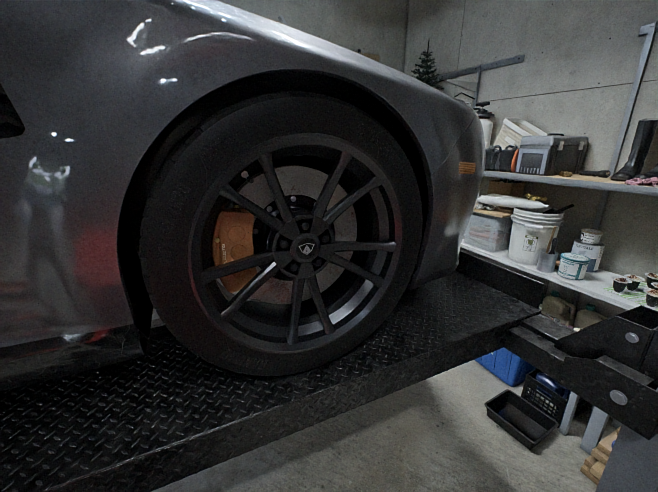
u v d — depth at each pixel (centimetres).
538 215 204.3
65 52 46.3
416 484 176.3
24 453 63.4
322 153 72.0
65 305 57.3
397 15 337.8
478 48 271.7
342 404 84.8
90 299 57.9
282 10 288.2
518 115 248.4
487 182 281.7
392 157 76.3
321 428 210.3
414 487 174.8
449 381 252.2
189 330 66.4
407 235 86.0
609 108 196.4
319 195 77.3
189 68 51.8
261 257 73.1
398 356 92.6
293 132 64.0
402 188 80.6
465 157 90.0
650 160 182.7
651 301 159.4
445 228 95.0
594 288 182.5
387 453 193.7
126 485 63.7
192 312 65.8
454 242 104.4
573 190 220.7
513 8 240.6
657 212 183.0
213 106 88.4
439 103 78.7
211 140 57.8
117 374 84.9
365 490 173.2
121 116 49.8
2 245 50.5
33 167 48.3
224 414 72.7
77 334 60.2
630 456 88.0
